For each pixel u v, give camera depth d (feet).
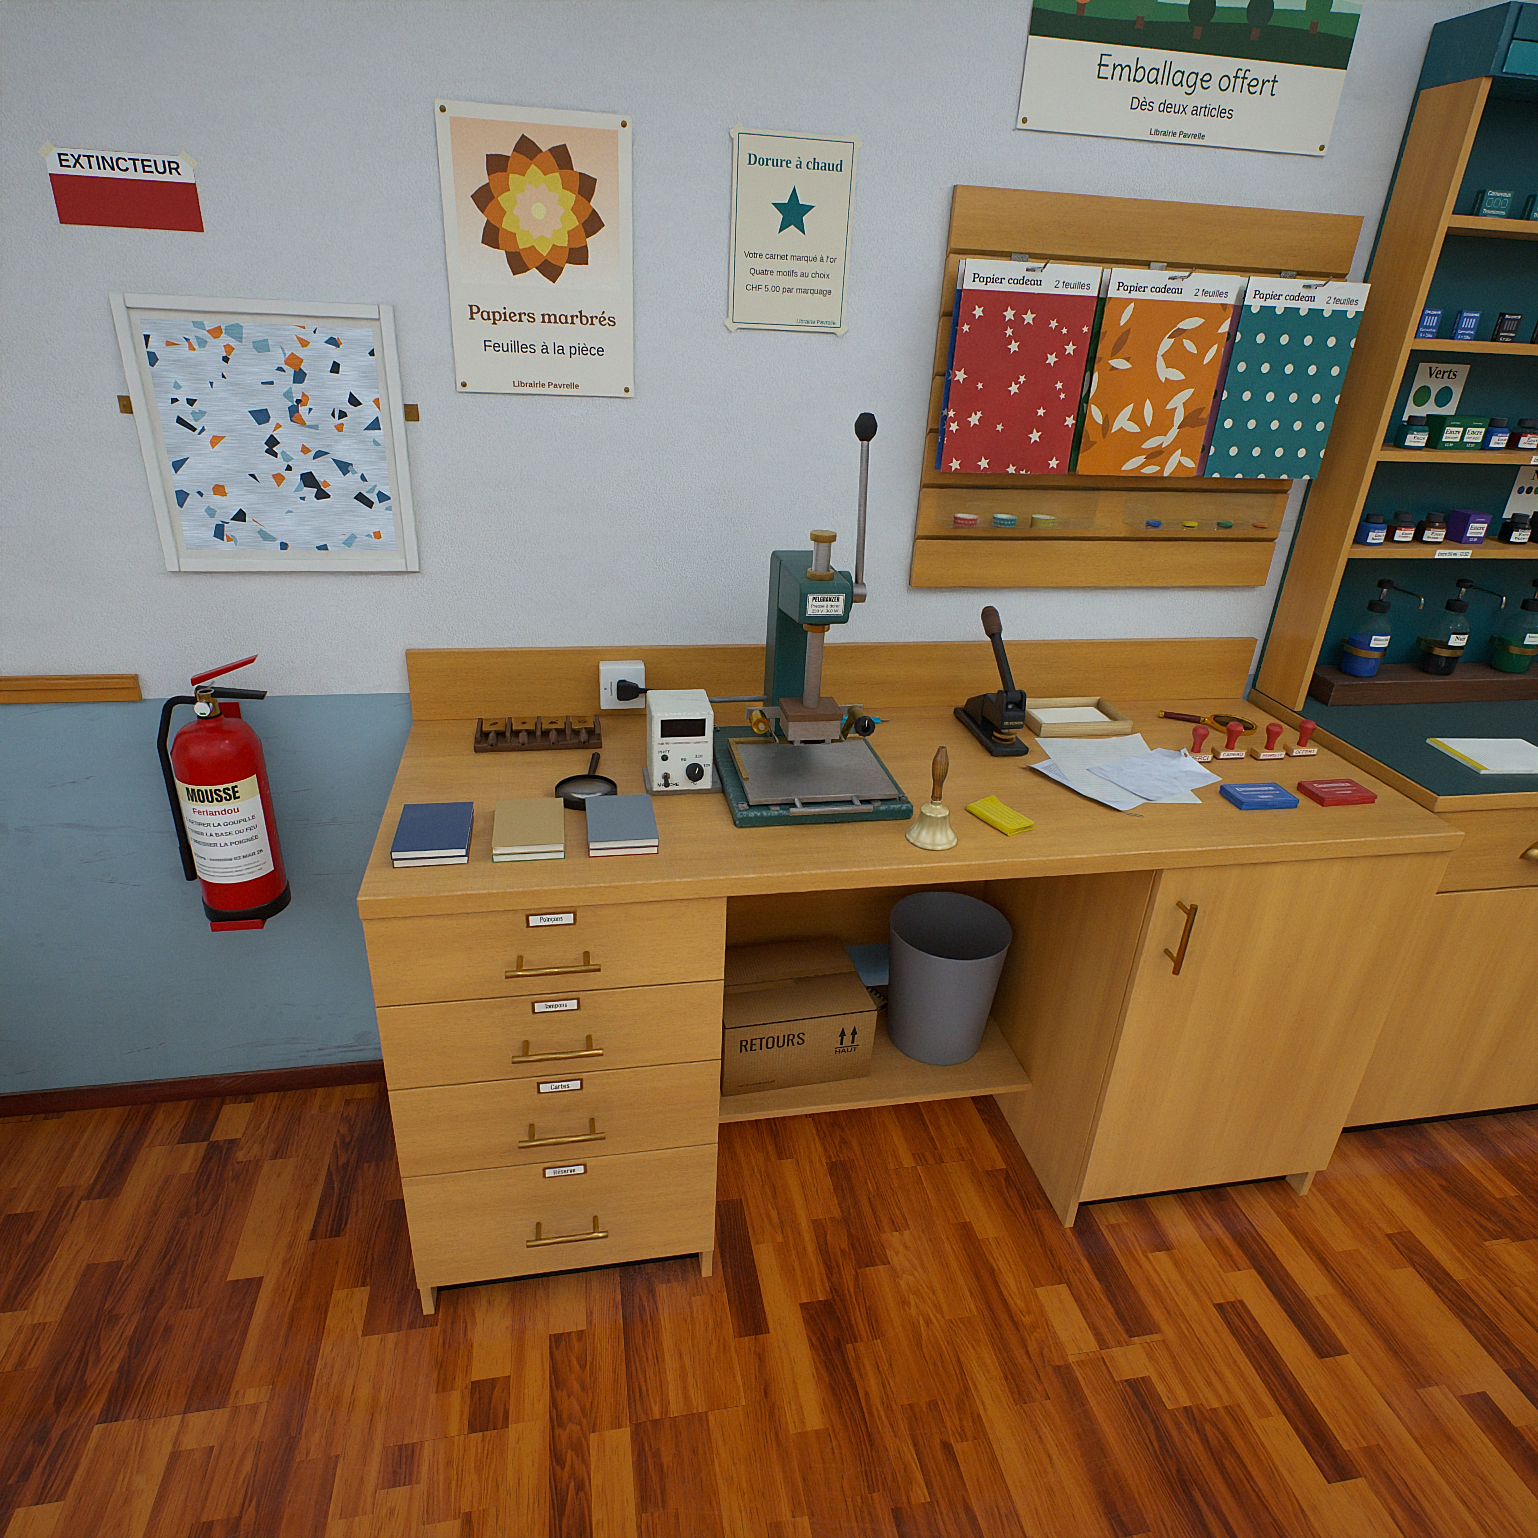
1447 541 6.977
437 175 5.153
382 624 6.084
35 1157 6.730
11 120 4.741
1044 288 5.669
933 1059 7.083
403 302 5.370
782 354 5.847
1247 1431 5.463
